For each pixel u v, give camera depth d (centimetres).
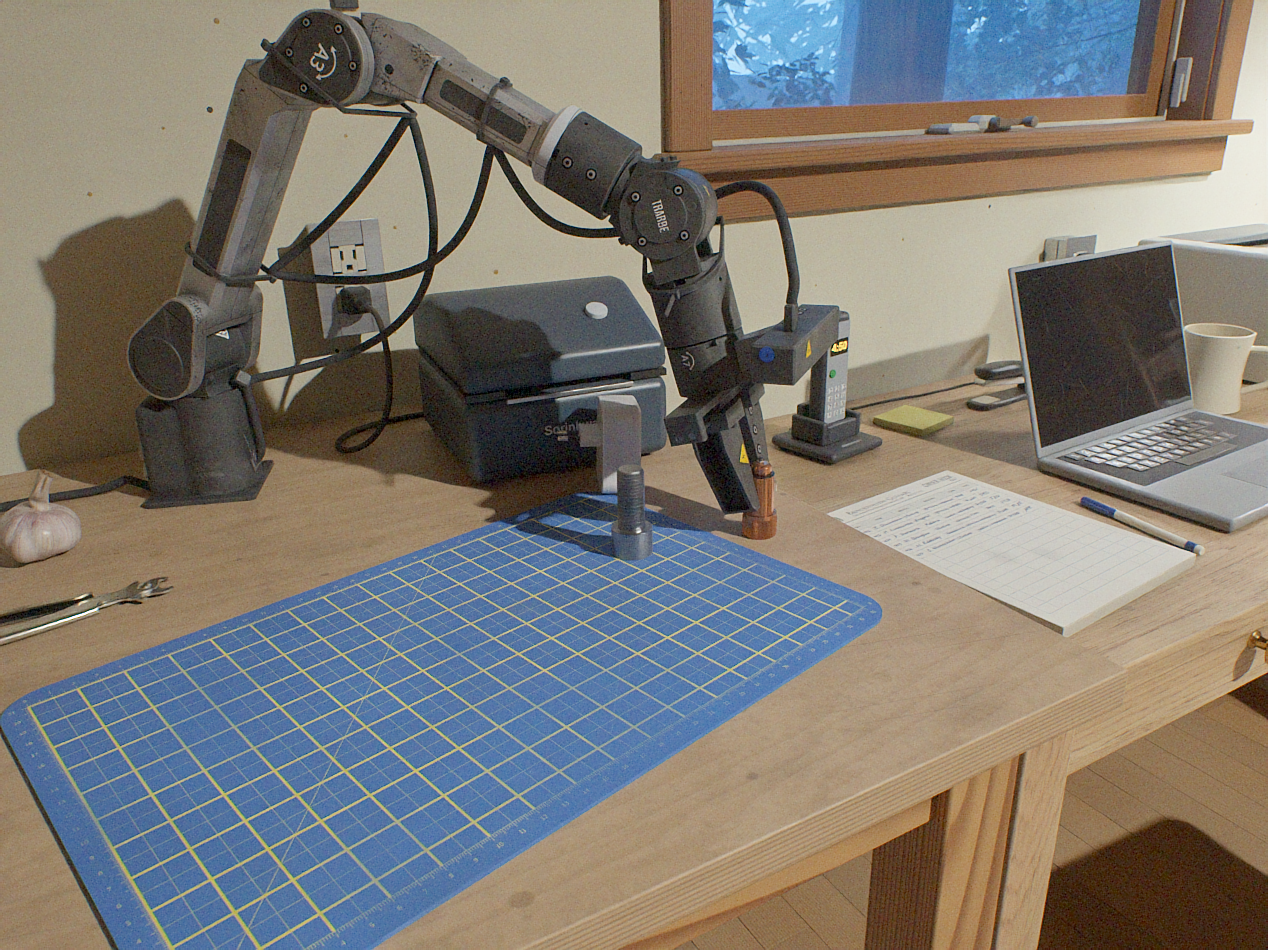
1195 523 98.2
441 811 45.0
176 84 87.9
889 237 136.1
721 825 44.0
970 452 119.1
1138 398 121.8
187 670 56.9
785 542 71.5
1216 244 145.9
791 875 53.3
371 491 83.1
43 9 81.5
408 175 100.7
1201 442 115.3
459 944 38.1
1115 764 175.6
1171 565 87.1
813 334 64.1
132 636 61.2
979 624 59.8
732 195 119.2
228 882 41.2
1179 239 151.5
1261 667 96.0
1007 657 56.3
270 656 58.1
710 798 45.7
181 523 77.8
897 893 63.4
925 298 143.3
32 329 88.3
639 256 117.2
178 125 89.0
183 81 88.1
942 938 61.6
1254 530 96.3
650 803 45.5
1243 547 92.9
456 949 37.9
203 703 53.7
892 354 143.6
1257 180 175.7
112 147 87.0
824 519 75.1
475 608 62.9
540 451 83.5
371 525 76.4
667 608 62.2
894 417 129.5
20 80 82.2
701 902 42.4
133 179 88.6
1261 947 137.7
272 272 79.1
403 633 60.2
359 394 105.3
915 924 62.4
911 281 140.9
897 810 47.6
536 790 46.2
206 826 44.5
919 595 63.4
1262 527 96.9
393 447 93.6
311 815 45.0
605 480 79.0
